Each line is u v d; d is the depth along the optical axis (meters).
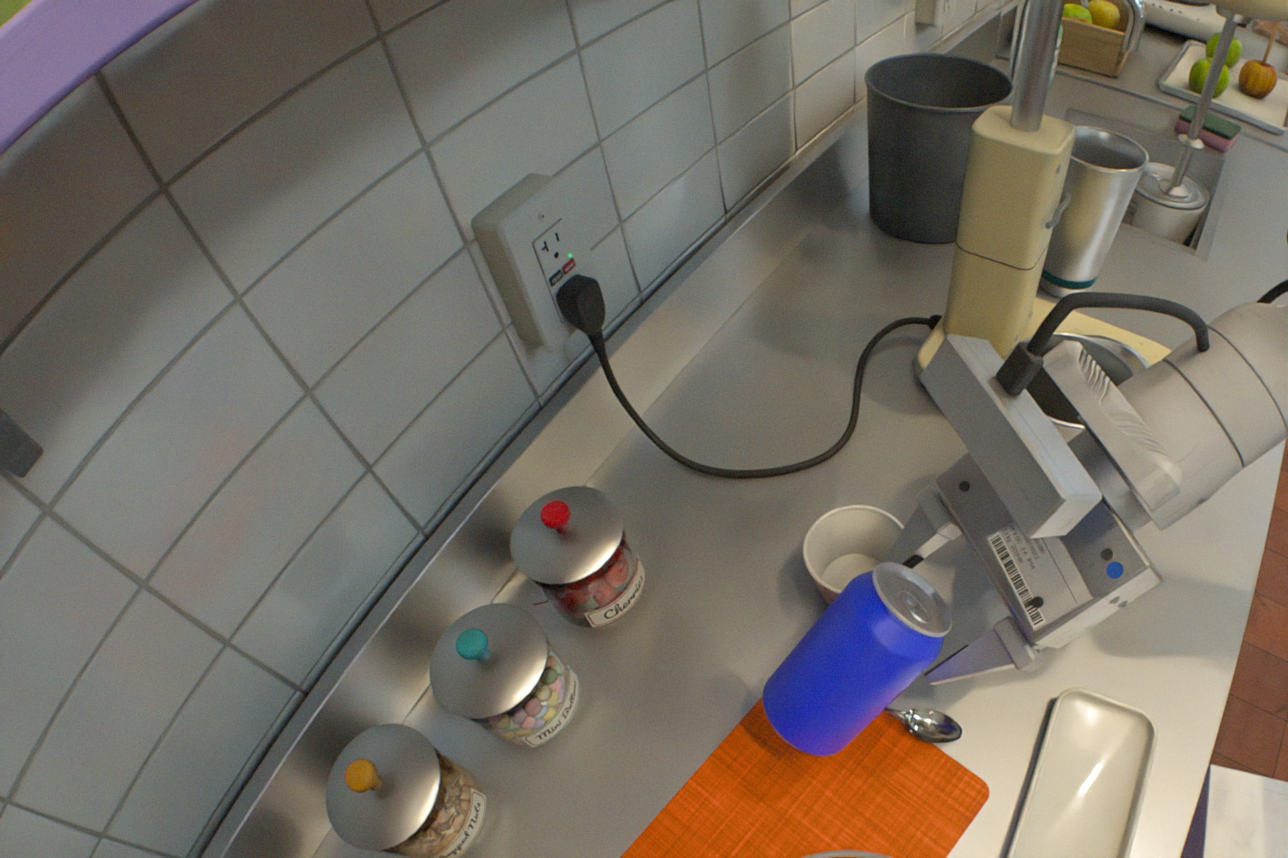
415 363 0.448
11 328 0.197
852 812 0.515
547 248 0.465
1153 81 1.053
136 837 0.365
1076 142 0.648
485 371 0.512
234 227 0.285
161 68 0.198
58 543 0.264
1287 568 1.661
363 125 0.320
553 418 0.565
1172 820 0.511
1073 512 0.258
